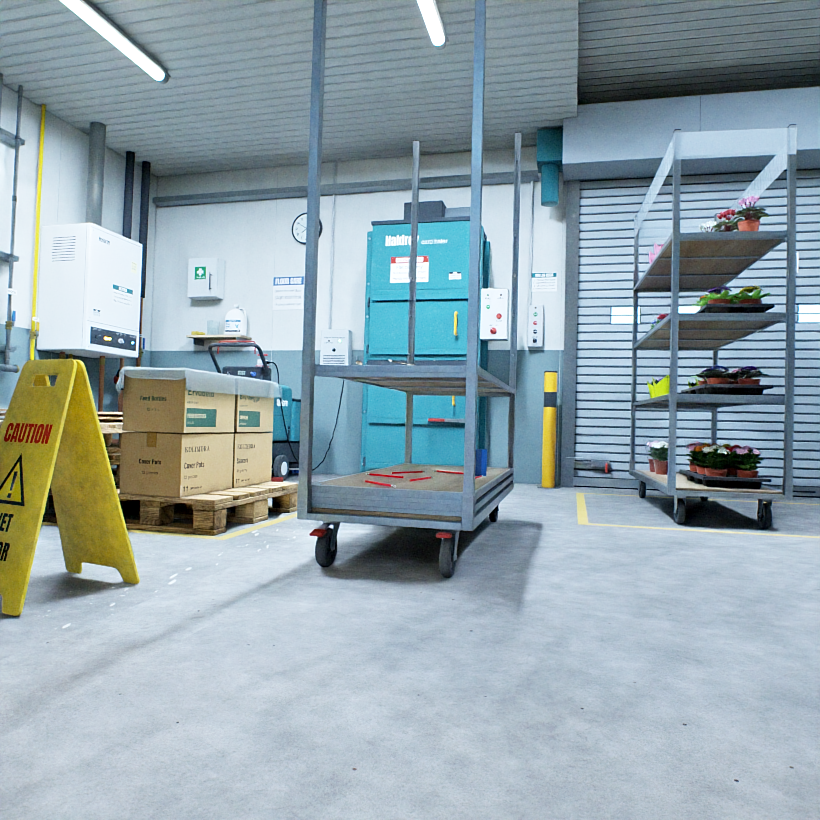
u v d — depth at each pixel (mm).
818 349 4659
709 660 1290
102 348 4840
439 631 1437
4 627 1365
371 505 2003
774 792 813
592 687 1144
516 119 4804
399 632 1423
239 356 5878
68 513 1800
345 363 5519
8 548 1509
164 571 1918
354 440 5590
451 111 4710
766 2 3782
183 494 2580
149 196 6029
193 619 1470
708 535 2848
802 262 4689
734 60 4406
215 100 4624
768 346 4735
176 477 2565
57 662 1184
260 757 874
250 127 5050
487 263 5207
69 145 5044
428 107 4659
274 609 1569
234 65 4153
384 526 2877
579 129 4727
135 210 5841
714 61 4430
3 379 4512
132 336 5162
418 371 1975
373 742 926
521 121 4833
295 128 5051
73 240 4718
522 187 5280
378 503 1998
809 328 4669
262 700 1055
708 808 777
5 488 1575
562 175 5202
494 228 5330
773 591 1863
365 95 4509
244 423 3029
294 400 5090
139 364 5749
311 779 824
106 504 1723
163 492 2579
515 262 3213
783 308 4715
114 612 1501
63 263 4735
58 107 4761
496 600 1706
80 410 1673
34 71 4253
